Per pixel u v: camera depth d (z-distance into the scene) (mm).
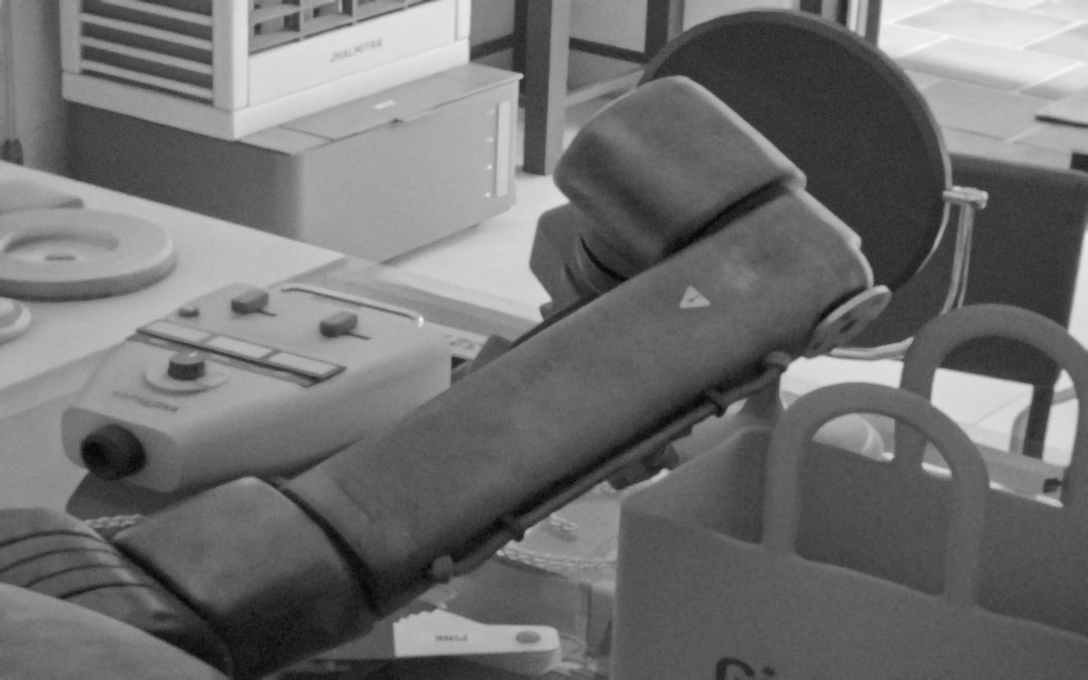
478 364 1267
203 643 1028
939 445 1108
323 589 1075
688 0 4845
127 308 1857
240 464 1589
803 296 1161
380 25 4145
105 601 1010
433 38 4255
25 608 732
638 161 1182
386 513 1093
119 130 4081
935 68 5257
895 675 1162
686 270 1160
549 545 2486
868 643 1163
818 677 1184
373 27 4133
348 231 4069
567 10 4511
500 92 4252
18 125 4162
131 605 1011
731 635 1200
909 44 5400
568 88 5058
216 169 4001
